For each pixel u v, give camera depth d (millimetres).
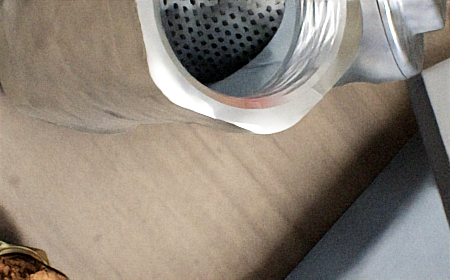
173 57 247
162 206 355
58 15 287
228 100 253
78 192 344
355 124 383
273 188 370
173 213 356
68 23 281
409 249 355
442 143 104
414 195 358
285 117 258
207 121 259
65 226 342
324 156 378
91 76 281
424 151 374
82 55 279
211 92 251
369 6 274
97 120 315
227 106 252
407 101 391
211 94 251
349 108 382
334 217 379
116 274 348
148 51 244
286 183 372
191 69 301
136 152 351
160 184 354
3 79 331
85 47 275
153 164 353
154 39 245
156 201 354
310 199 376
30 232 338
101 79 277
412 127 392
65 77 295
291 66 271
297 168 374
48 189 340
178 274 357
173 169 356
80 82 289
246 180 366
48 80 307
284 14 284
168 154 355
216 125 261
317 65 263
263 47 320
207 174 361
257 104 256
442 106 108
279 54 281
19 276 298
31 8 306
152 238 353
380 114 386
